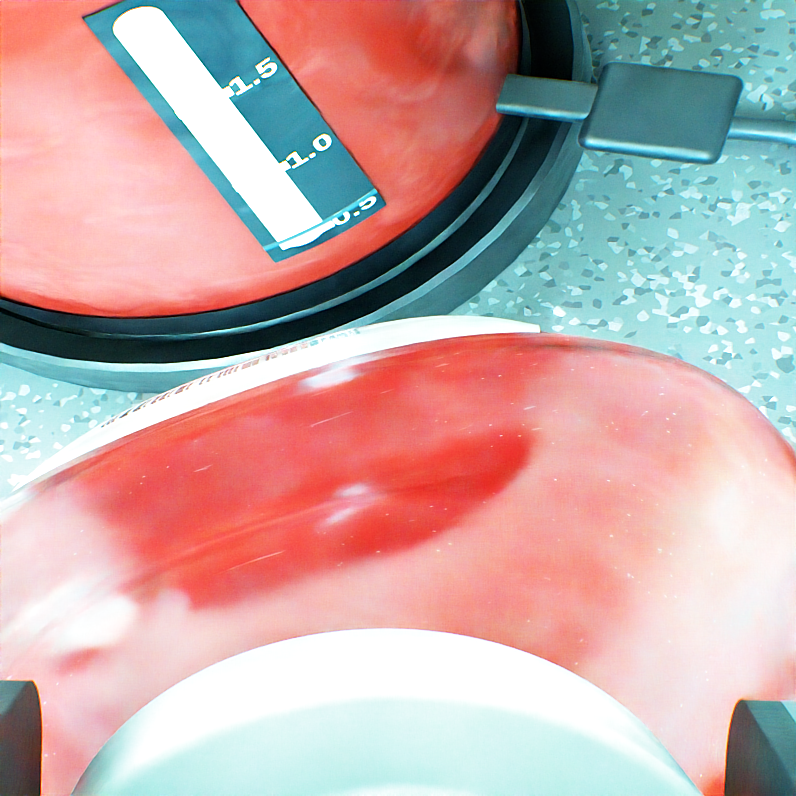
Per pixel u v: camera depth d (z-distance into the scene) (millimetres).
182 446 165
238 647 113
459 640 104
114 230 442
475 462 143
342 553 123
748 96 516
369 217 468
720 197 508
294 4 396
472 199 497
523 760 90
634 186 513
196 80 396
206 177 428
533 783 90
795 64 517
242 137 418
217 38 389
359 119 437
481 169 491
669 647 126
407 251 492
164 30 380
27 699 102
